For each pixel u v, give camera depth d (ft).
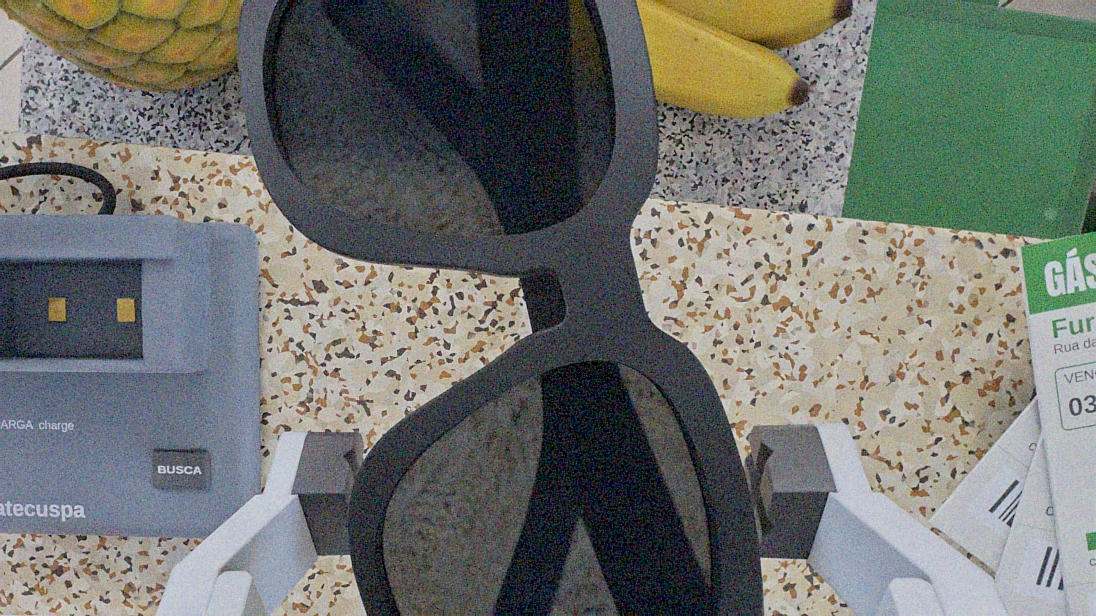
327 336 1.023
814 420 0.993
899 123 2.570
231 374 0.969
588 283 0.456
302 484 0.498
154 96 1.430
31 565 1.079
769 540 0.482
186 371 0.903
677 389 0.455
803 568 1.012
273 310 1.024
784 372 0.990
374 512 0.484
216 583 0.449
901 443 0.989
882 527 0.427
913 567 0.410
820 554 0.475
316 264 1.015
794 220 0.972
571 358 0.460
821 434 0.477
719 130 1.373
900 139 2.575
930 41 2.541
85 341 0.977
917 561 0.409
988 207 2.577
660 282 0.989
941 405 0.981
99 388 0.981
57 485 0.997
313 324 1.022
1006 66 2.533
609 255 0.454
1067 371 0.887
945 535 0.996
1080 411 0.890
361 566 0.490
